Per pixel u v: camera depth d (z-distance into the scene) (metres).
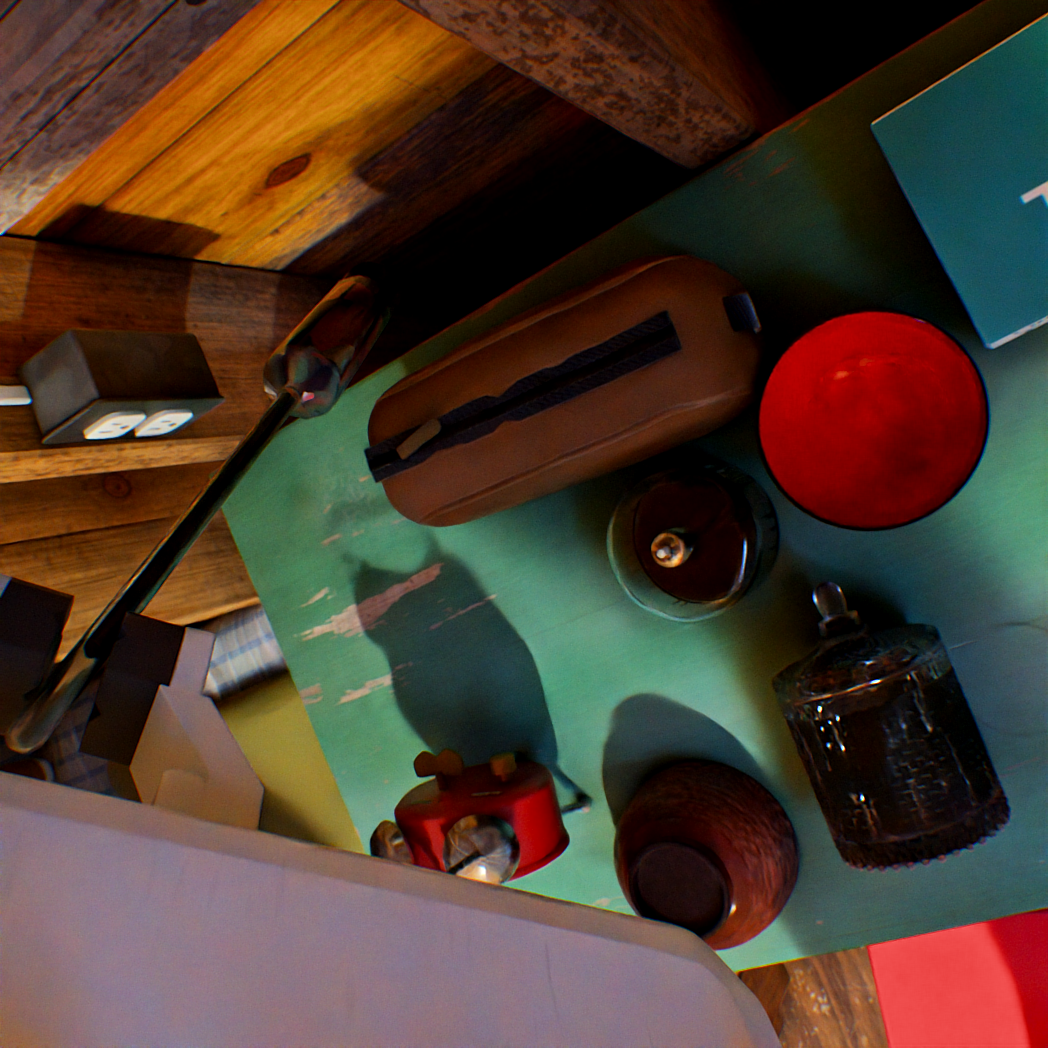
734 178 0.588
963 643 0.565
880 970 0.709
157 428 0.652
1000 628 0.556
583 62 0.417
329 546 0.750
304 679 0.776
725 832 0.588
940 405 0.541
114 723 0.157
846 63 0.970
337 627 0.756
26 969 0.102
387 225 0.885
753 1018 0.135
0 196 0.341
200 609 0.871
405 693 0.736
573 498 0.658
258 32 0.563
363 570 0.739
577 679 0.674
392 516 0.722
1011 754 0.561
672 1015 0.131
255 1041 0.106
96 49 0.293
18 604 0.155
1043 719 0.552
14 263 0.643
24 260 0.651
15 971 0.101
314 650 0.768
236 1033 0.106
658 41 0.442
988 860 0.574
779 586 0.606
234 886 0.119
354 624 0.749
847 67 0.981
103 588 0.798
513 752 0.702
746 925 0.590
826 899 0.618
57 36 0.285
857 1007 1.499
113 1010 0.102
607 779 0.673
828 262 0.571
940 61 0.534
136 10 0.284
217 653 1.288
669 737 0.650
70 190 0.634
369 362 0.942
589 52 0.411
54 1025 0.099
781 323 0.587
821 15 0.845
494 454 0.548
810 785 0.613
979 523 0.554
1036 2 0.512
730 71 0.600
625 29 0.406
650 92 0.472
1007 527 0.548
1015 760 0.561
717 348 0.497
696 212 0.600
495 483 0.558
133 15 0.286
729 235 0.594
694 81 0.485
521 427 0.538
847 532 0.585
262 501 0.773
